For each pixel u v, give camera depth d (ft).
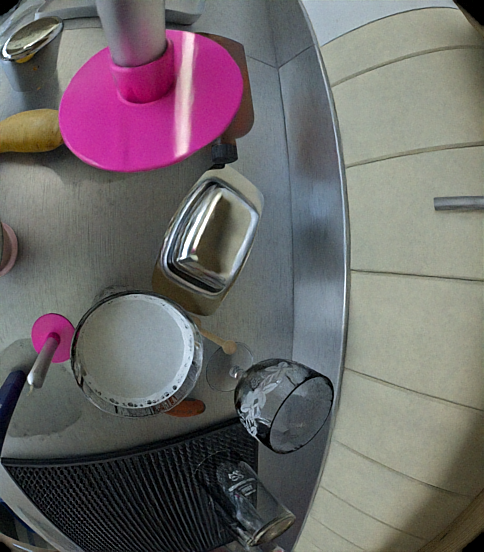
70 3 0.360
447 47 0.323
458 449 0.492
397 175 0.753
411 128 0.646
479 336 0.517
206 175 0.939
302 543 1.225
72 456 0.694
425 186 0.662
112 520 0.737
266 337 1.191
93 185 0.728
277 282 1.200
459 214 0.565
